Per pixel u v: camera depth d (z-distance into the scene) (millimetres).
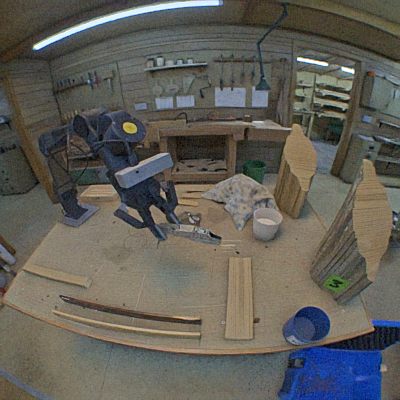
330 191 2207
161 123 1785
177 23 1310
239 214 642
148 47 1552
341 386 549
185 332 333
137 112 2139
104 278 479
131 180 251
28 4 429
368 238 294
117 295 436
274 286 441
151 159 271
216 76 1786
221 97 1962
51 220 1954
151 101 2039
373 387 405
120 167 292
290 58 1540
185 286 459
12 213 2142
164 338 345
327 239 412
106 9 767
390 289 990
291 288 430
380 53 1163
